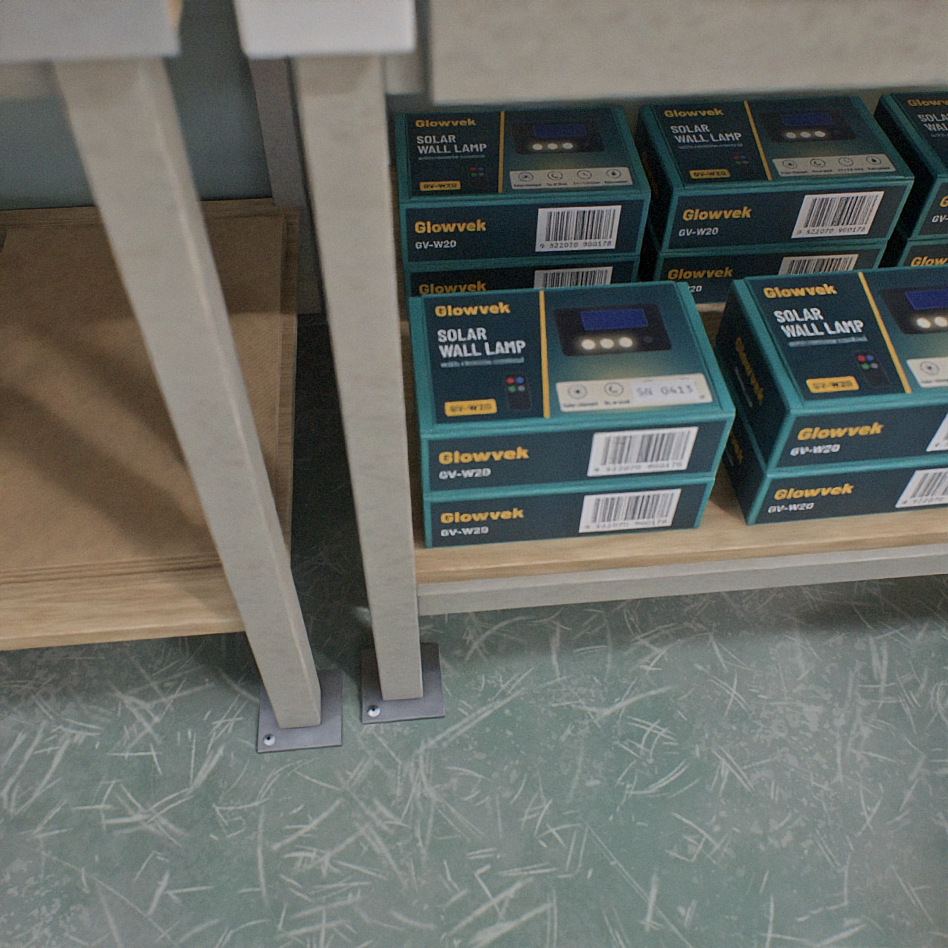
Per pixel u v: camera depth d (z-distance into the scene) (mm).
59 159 1160
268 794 867
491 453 715
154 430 888
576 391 718
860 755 897
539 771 884
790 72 444
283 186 1128
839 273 813
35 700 924
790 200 913
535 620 988
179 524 819
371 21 383
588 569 810
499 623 985
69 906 804
